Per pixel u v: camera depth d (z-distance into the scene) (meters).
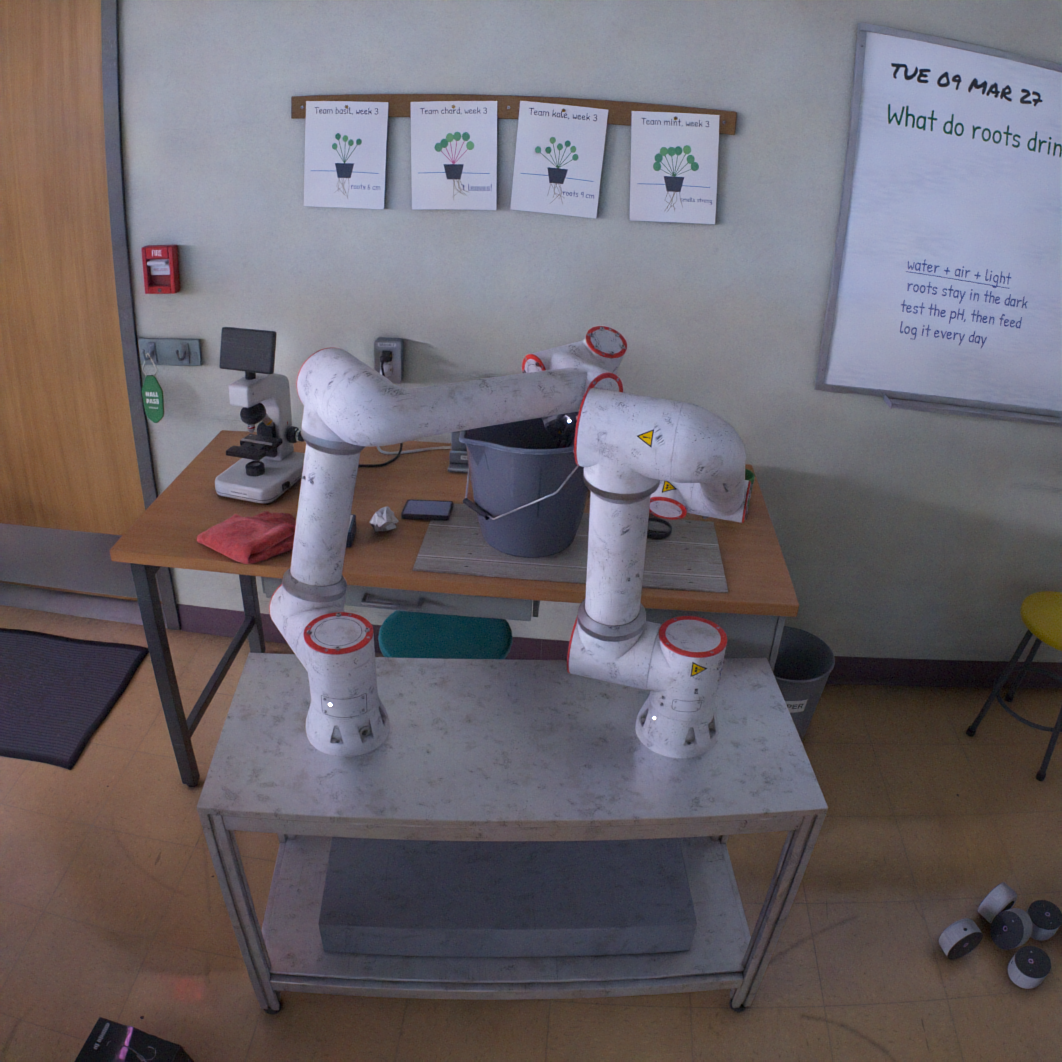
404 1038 1.621
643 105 2.026
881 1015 1.660
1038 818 2.174
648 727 1.524
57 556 2.929
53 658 2.660
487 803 1.396
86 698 2.503
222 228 2.250
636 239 2.194
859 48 1.897
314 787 1.402
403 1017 1.668
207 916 1.856
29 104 2.206
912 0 1.838
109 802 2.141
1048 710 2.606
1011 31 1.836
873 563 2.560
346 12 1.973
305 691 1.623
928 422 2.344
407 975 1.615
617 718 1.598
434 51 2.010
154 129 2.130
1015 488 2.409
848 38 1.905
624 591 1.409
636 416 1.240
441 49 2.006
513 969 1.643
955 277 2.138
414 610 1.890
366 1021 1.651
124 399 2.629
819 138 2.030
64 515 2.847
